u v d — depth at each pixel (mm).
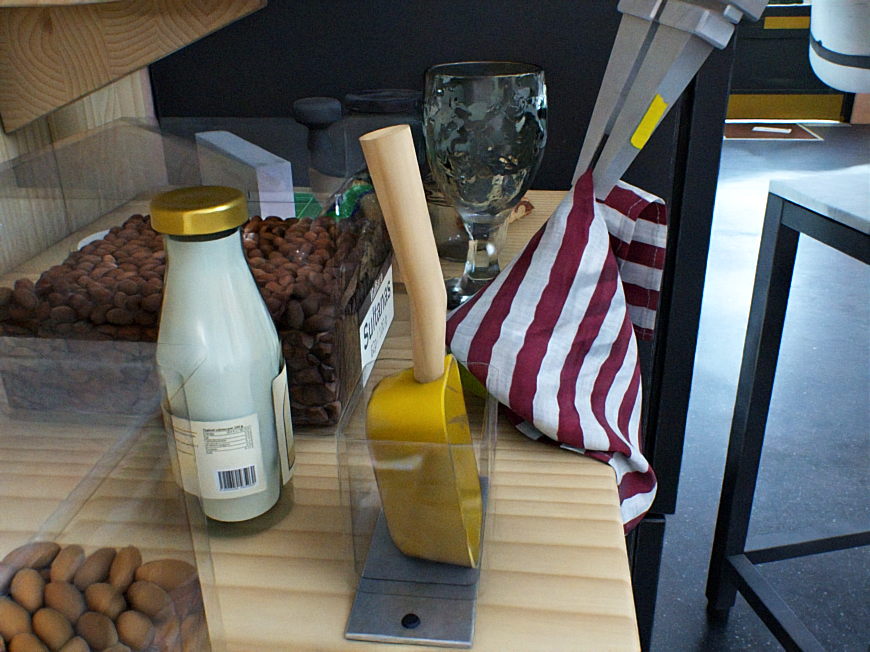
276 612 333
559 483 411
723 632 1371
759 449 1263
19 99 680
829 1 922
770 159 4487
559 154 970
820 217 1025
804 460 1830
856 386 2136
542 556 362
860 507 1672
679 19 398
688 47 399
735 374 2208
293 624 327
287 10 940
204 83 987
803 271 2909
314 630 324
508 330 434
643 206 432
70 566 257
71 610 241
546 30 915
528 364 429
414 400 316
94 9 642
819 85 5338
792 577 1488
